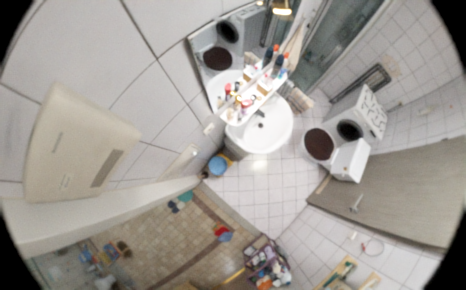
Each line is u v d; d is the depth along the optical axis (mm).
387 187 737
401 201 509
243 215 1840
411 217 342
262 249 1358
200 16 245
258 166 1965
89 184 230
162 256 1682
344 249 759
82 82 145
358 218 823
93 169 223
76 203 235
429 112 495
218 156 1689
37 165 81
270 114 1347
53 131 100
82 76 139
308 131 1578
